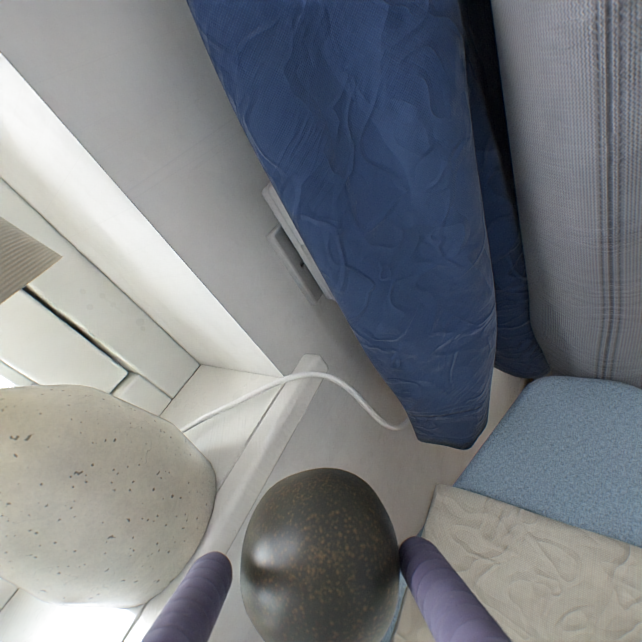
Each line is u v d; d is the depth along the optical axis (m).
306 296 0.332
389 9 0.181
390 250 0.261
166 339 0.389
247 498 0.252
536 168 0.230
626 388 0.302
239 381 0.351
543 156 0.218
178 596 0.101
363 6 0.182
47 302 0.316
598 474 0.269
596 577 0.228
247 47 0.184
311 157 0.215
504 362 0.451
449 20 0.187
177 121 0.233
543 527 0.260
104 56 0.199
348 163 0.225
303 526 0.114
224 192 0.262
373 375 0.434
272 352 0.302
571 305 0.285
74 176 0.222
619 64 0.158
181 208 0.236
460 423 0.357
